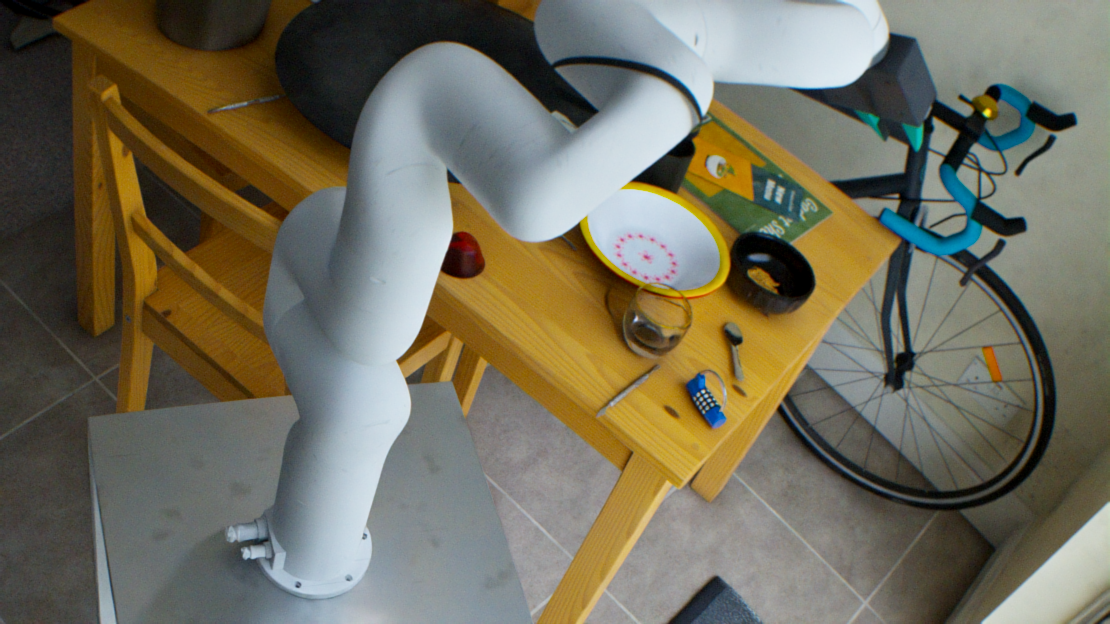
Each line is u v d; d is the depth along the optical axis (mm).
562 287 1524
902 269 2001
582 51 775
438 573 1308
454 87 799
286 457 1139
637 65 745
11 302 2347
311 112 1530
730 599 2223
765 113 2262
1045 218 1885
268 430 1369
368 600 1282
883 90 1002
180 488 1318
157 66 1648
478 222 1562
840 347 2463
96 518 1463
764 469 2394
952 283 2143
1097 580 1682
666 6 791
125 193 1575
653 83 745
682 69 746
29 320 2330
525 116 782
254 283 1844
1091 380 1992
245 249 1877
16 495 2138
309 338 1043
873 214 2203
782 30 824
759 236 1561
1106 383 1967
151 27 1696
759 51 836
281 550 1245
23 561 2078
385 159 830
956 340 2214
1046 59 1711
